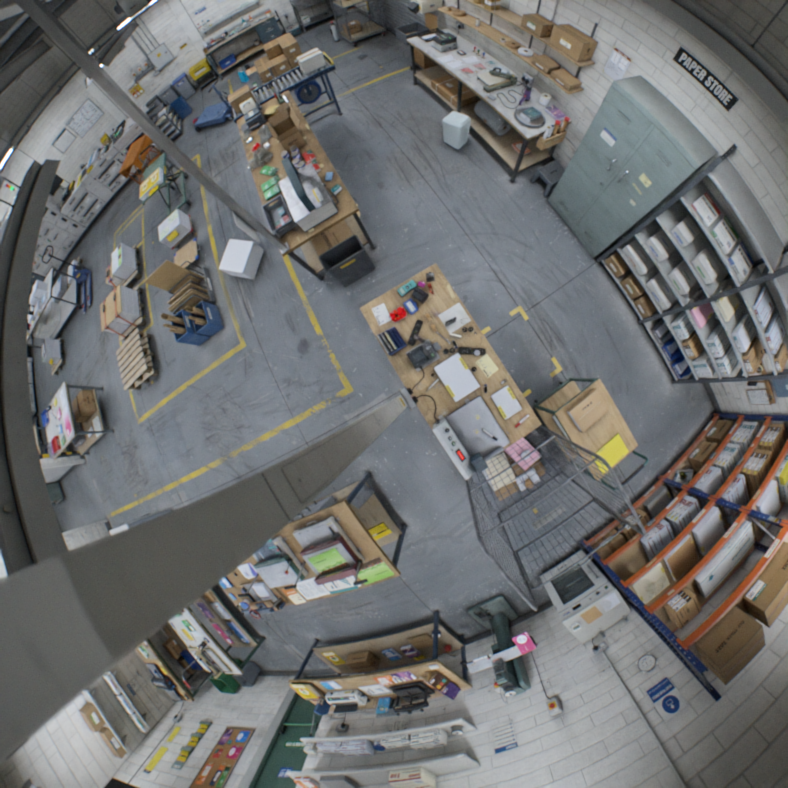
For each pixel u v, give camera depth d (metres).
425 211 3.358
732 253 1.536
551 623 1.733
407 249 3.238
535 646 1.304
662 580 1.305
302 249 3.043
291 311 3.093
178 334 2.694
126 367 2.721
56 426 1.813
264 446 2.703
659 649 0.748
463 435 1.914
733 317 1.770
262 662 1.650
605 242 2.806
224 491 0.255
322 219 2.336
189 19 3.002
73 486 2.227
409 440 2.720
